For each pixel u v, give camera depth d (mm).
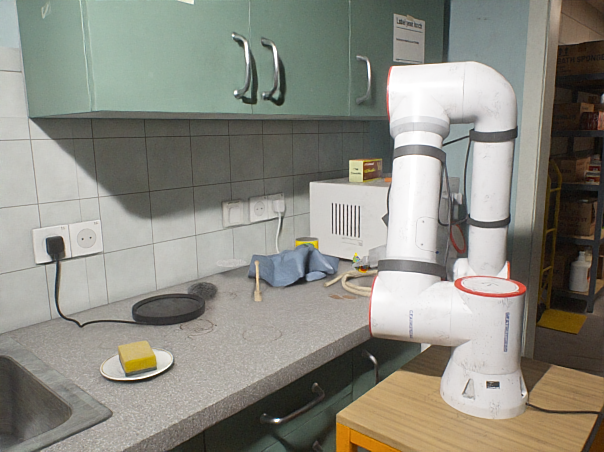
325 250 1778
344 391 1202
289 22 1271
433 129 934
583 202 3807
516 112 936
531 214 1919
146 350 958
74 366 982
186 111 1073
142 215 1389
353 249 1693
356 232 1673
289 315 1233
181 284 1506
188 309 1241
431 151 930
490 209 994
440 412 861
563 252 3917
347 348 1117
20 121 1131
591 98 4018
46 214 1197
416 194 917
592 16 4632
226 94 1148
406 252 904
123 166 1330
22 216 1157
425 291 878
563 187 3691
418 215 911
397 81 956
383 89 1622
